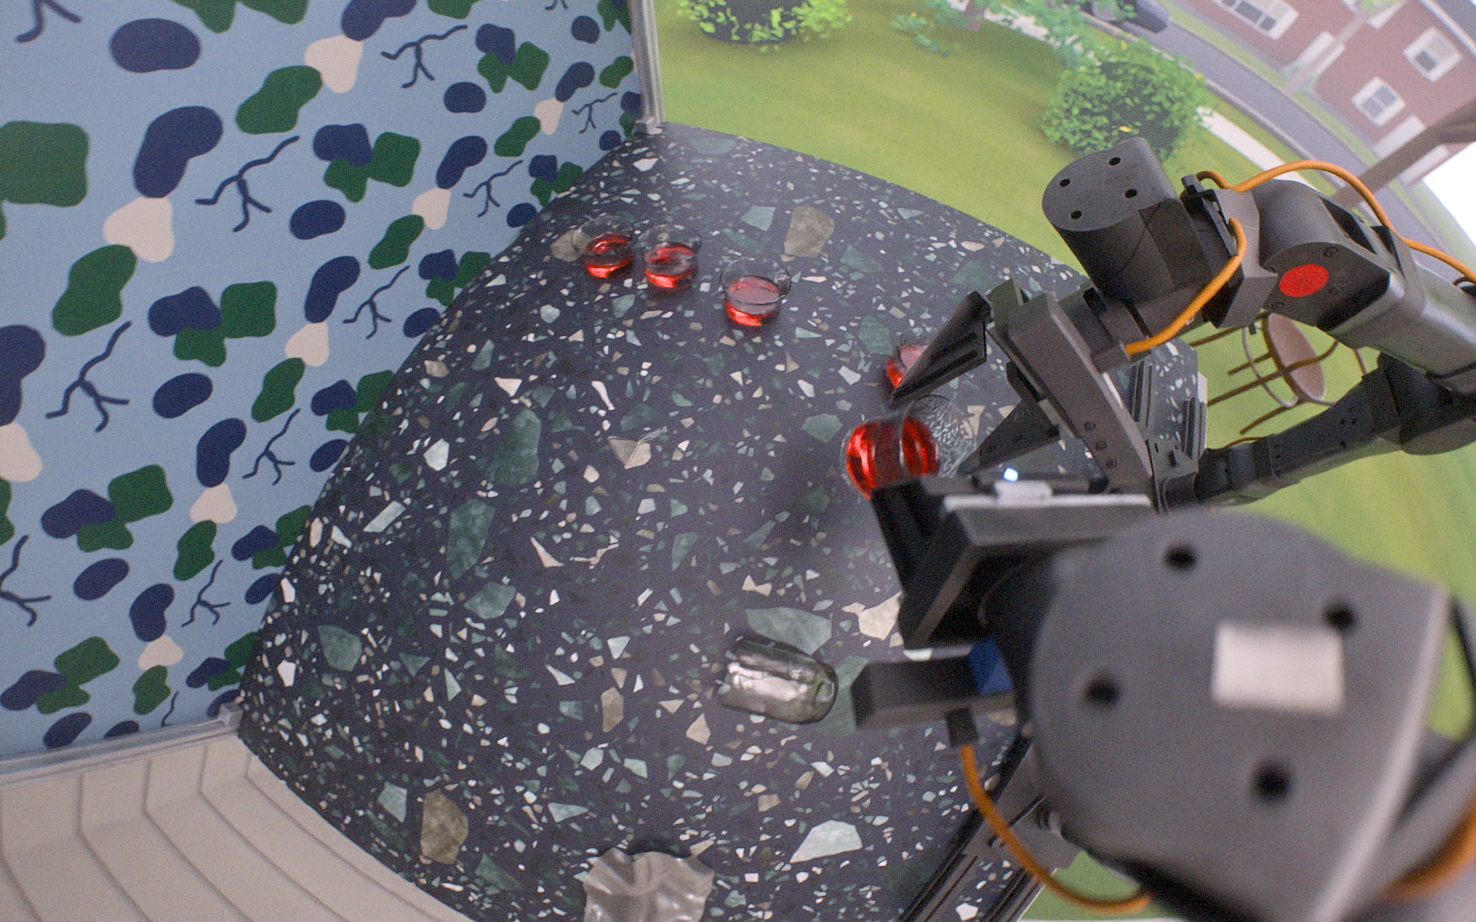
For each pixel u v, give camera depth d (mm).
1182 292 162
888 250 608
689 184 642
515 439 522
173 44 98
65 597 173
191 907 193
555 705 441
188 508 305
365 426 526
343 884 406
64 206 99
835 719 442
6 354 98
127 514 234
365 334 464
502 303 576
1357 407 174
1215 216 124
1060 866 341
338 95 246
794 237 610
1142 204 124
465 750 419
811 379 546
